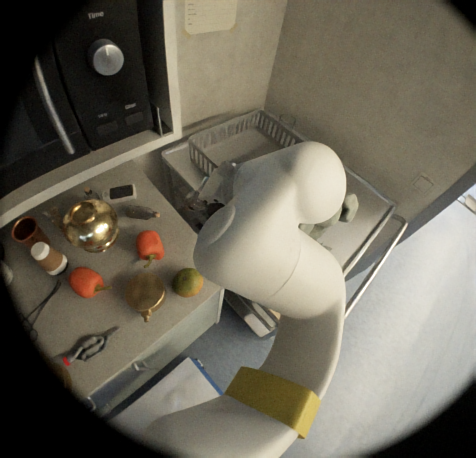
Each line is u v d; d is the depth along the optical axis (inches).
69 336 20.27
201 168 33.60
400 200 40.15
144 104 14.37
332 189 8.01
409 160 35.65
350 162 43.52
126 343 21.32
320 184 7.70
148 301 22.62
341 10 30.91
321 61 37.33
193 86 34.83
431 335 62.96
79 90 10.91
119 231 27.88
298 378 6.78
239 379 7.24
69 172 13.33
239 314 52.15
